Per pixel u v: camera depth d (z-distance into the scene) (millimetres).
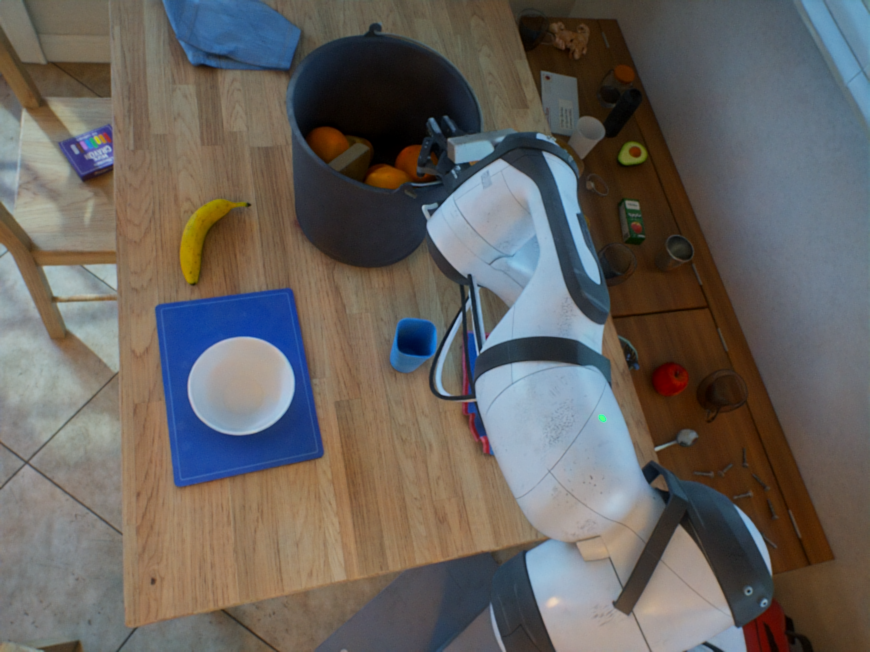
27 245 1339
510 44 1490
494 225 692
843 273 1402
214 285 1091
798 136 1478
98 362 1734
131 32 1261
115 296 1603
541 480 478
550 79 1898
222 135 1214
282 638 1572
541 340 537
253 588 921
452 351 1142
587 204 1742
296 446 1008
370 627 1614
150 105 1204
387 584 1675
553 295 564
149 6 1297
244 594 915
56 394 1678
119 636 1499
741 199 1656
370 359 1101
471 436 1086
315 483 998
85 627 1491
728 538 477
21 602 1483
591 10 2219
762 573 475
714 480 1494
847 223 1382
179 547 921
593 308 565
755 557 476
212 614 1559
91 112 1515
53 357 1713
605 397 517
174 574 906
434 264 1206
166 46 1267
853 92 1222
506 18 1522
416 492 1028
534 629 490
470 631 1022
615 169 1817
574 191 676
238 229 1143
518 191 669
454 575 1710
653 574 477
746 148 1626
